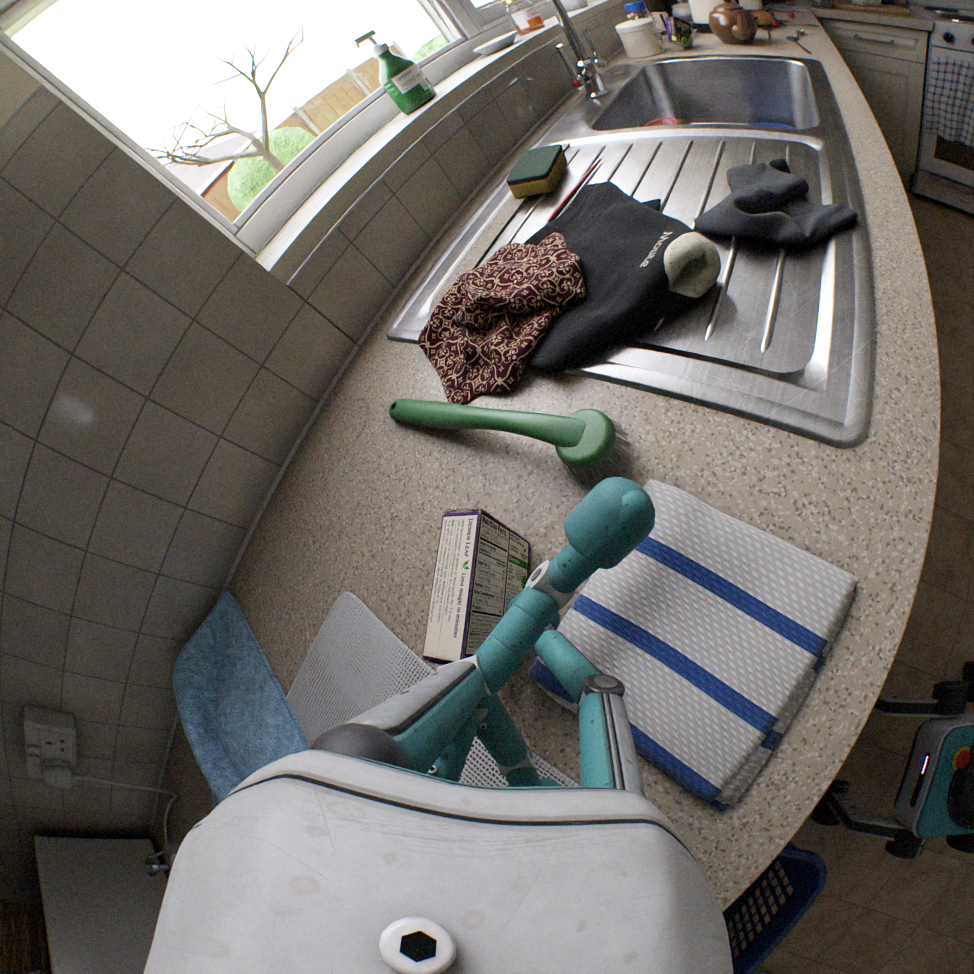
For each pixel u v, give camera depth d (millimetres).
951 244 682
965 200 556
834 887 299
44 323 201
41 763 182
